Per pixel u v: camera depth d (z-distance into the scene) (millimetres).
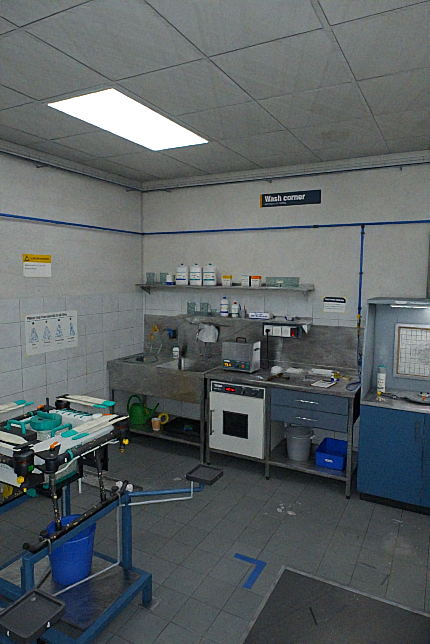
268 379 3877
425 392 3707
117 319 4841
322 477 3996
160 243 5028
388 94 2572
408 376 3748
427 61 2172
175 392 4311
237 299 4632
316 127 3159
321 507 3480
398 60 2165
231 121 3049
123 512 2463
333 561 2825
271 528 3187
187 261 4880
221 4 1727
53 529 2487
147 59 2175
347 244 4054
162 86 2489
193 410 5018
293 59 2164
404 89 2501
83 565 2377
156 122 3048
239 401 3984
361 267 3957
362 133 3283
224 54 2115
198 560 2824
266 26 1877
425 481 3302
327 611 2404
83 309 4380
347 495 3609
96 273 4513
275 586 2594
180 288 4955
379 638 2228
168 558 2841
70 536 2079
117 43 2026
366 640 2215
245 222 4512
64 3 1729
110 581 2385
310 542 3023
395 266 3878
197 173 4633
